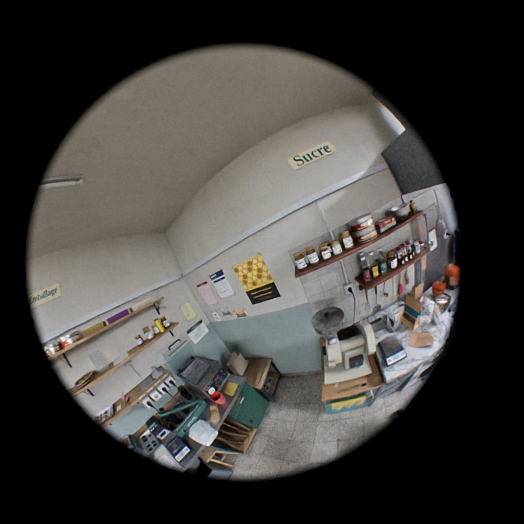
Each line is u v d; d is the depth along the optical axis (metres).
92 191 0.326
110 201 0.520
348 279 0.763
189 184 0.967
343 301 0.811
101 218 0.559
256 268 1.089
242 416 0.577
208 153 0.712
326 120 0.451
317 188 0.719
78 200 0.264
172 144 0.479
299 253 0.743
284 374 1.297
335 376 0.485
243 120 0.498
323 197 0.719
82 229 0.441
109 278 0.741
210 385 0.713
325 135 0.526
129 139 0.263
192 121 0.383
